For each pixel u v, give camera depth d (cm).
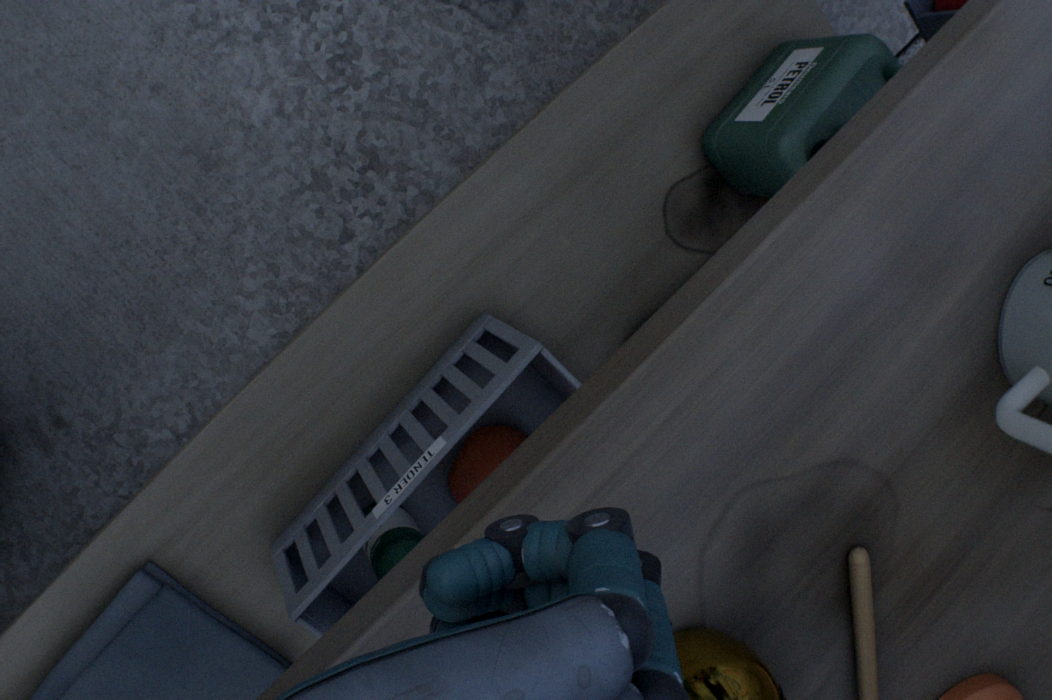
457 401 120.5
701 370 50.4
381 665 14.5
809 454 54.4
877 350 54.5
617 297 126.0
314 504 115.1
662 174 124.2
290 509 116.8
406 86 125.5
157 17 111.9
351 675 14.3
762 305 50.8
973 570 62.5
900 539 58.9
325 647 48.5
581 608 15.8
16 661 108.0
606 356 127.4
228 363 125.6
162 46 113.0
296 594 101.3
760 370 51.8
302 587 109.6
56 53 108.4
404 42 124.0
